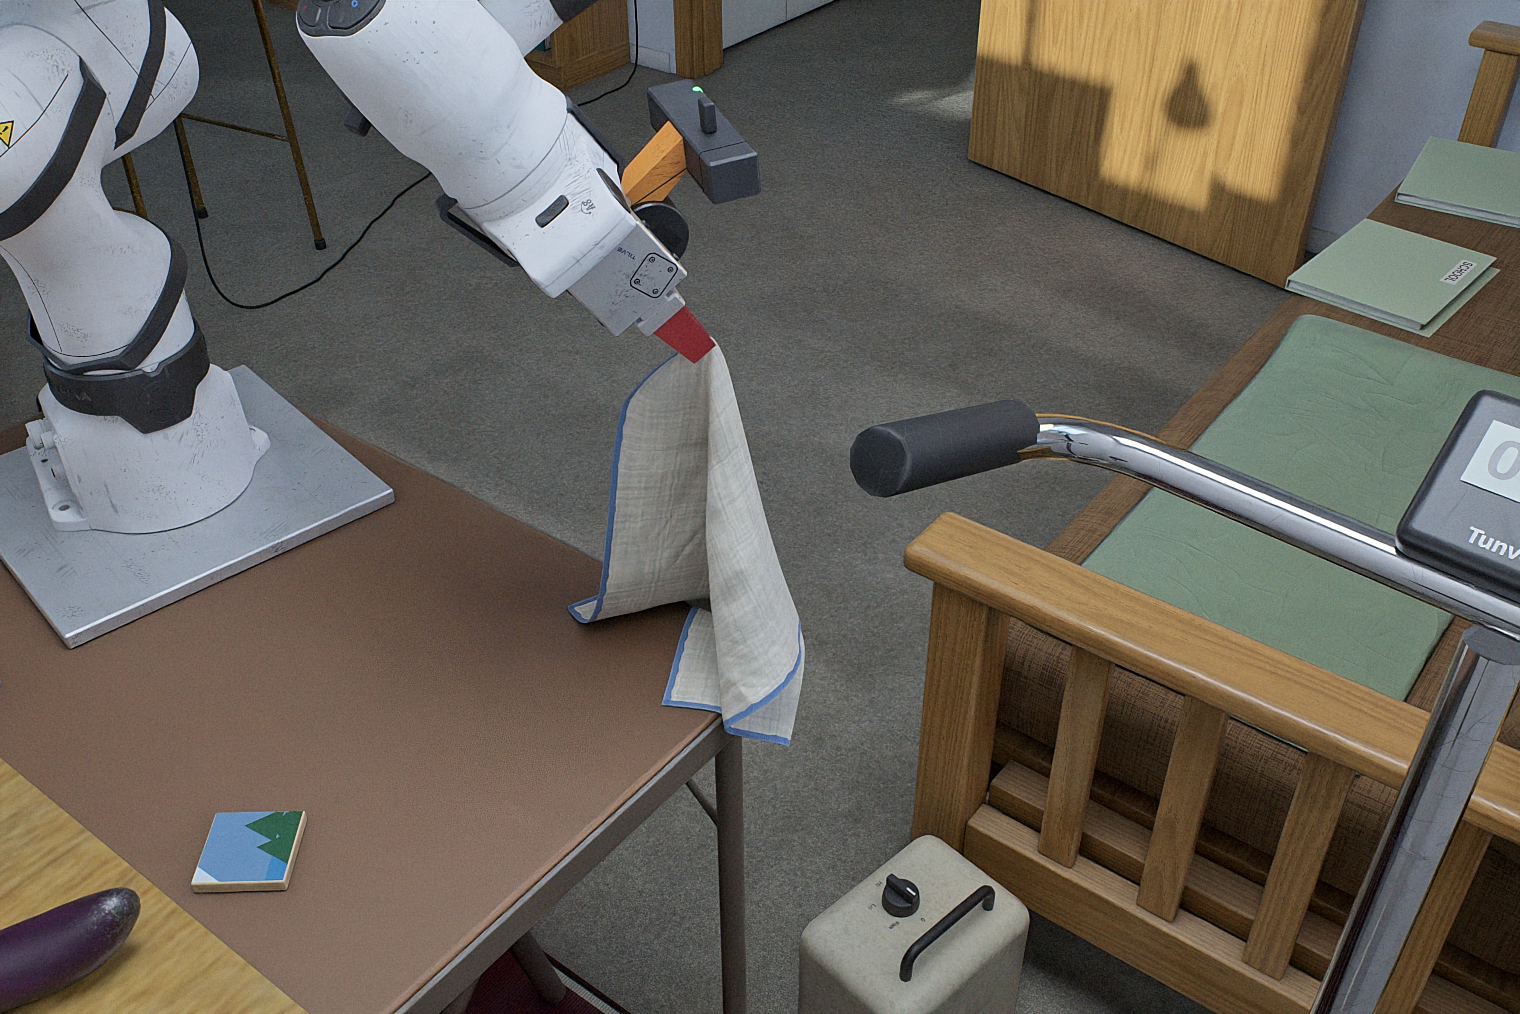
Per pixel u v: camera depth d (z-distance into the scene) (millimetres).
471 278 3059
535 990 1649
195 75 1094
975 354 2799
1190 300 2970
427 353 2810
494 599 1121
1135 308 2943
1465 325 2039
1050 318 2911
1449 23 2762
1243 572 1571
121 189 3428
